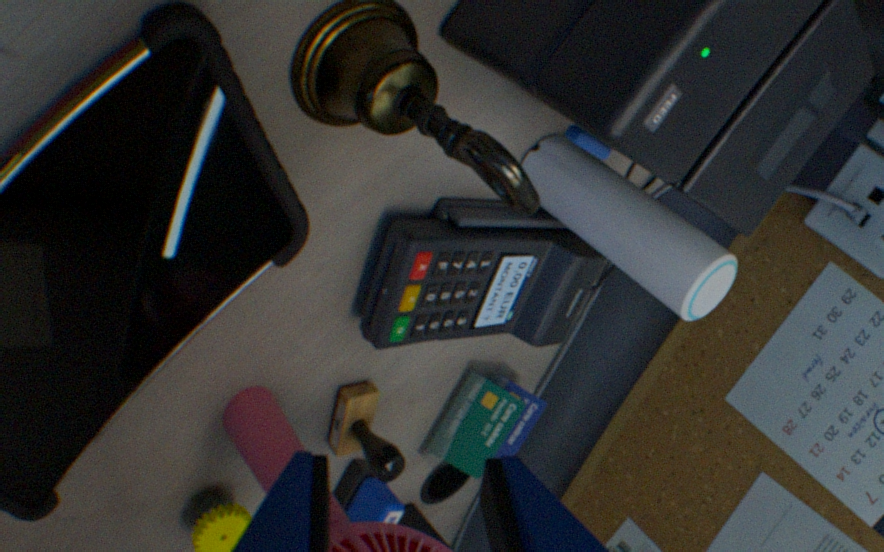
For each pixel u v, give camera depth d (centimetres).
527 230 41.0
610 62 23.8
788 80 31.3
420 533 32.6
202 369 27.7
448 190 36.3
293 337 32.8
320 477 6.3
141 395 24.4
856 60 35.5
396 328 34.7
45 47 10.6
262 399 31.7
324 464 6.5
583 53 24.2
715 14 23.1
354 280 34.5
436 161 33.8
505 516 7.1
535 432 66.6
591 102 24.1
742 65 27.2
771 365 55.6
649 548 61.4
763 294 55.4
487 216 37.3
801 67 31.3
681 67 24.1
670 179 30.1
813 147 40.0
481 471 53.7
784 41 28.3
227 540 32.6
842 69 35.0
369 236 33.3
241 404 30.7
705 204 34.2
